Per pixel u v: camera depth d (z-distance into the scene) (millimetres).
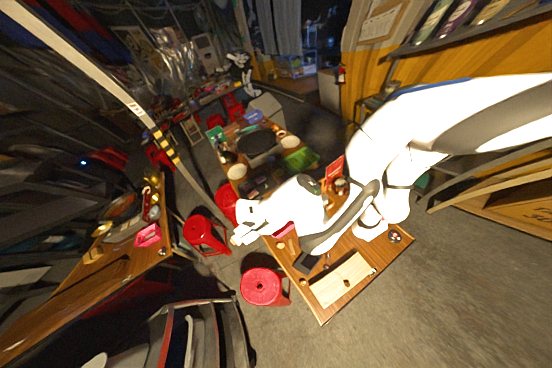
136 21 4237
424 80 1267
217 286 1372
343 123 2528
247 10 4982
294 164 1192
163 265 1297
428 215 1357
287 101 3483
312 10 4510
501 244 1192
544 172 888
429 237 1246
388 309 1028
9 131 2853
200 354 701
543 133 229
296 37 2236
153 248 968
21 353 805
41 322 798
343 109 2324
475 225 1270
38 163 1607
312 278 695
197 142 3182
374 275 627
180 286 1421
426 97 277
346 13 3839
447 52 1158
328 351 969
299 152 1260
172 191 2424
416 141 305
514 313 1015
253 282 975
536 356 947
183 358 738
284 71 3770
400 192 438
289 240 842
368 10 1373
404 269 1140
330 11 4116
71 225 1964
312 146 2364
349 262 648
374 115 287
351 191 322
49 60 4947
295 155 1251
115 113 4586
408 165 385
